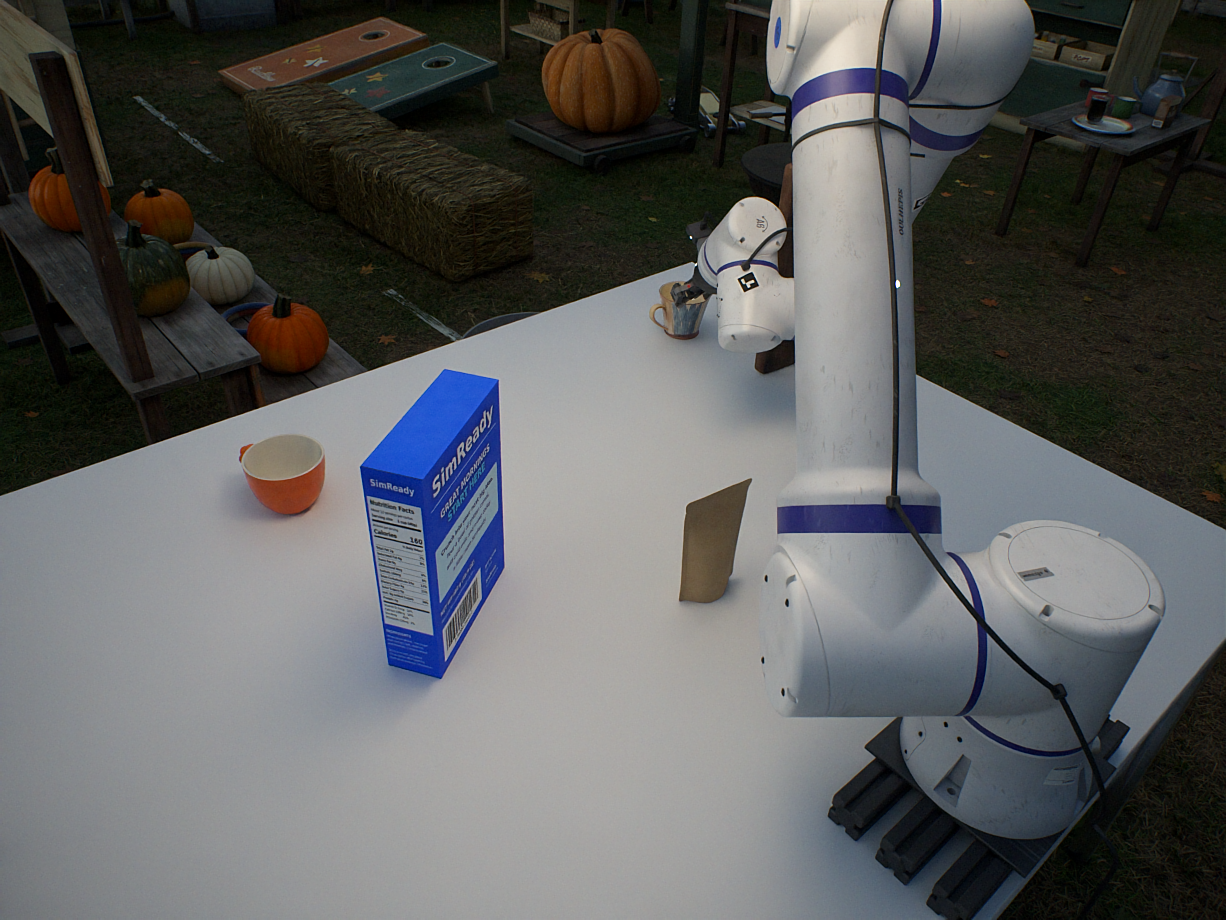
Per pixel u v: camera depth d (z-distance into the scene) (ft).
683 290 5.503
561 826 3.236
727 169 16.853
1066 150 18.853
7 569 4.093
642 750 3.507
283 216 13.903
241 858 3.080
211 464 4.773
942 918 3.043
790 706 2.769
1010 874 3.167
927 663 2.709
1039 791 3.043
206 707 3.559
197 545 4.281
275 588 4.087
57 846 3.080
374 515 3.292
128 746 3.402
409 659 3.713
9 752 3.355
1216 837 6.337
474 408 3.499
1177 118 14.432
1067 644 2.686
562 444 5.080
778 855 3.191
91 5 23.979
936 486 4.953
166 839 3.120
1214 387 11.339
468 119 18.257
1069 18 19.882
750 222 4.792
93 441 9.266
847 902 3.069
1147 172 17.913
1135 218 15.927
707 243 5.111
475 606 3.970
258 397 7.163
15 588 4.004
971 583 2.794
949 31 2.984
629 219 14.697
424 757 3.431
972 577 2.813
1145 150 13.631
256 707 3.571
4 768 3.302
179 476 4.680
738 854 3.186
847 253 2.890
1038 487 4.994
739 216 4.782
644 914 3.001
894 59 2.978
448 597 3.618
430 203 12.036
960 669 2.720
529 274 12.869
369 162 12.903
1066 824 3.146
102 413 9.632
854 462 2.823
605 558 4.358
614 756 3.479
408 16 25.622
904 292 2.916
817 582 2.760
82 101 5.420
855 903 3.068
